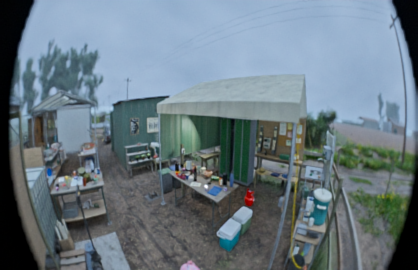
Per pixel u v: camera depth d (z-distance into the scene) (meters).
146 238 2.189
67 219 1.380
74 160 4.590
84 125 6.071
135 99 5.465
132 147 5.135
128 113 4.916
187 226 2.716
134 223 2.483
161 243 2.160
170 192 3.967
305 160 6.265
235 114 1.777
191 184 2.836
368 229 1.249
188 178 2.970
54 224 0.949
